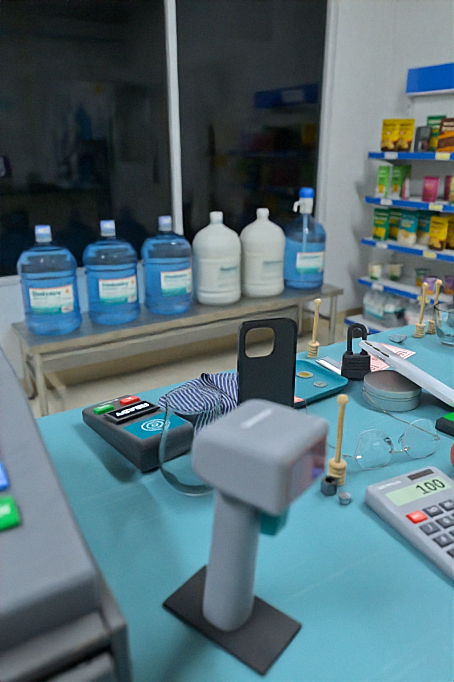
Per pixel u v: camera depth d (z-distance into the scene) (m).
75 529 0.329
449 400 0.735
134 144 2.828
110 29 2.603
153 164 2.915
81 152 2.700
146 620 0.435
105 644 0.305
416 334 1.063
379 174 3.339
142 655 0.405
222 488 0.351
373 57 3.406
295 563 0.492
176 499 0.582
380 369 0.911
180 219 3.056
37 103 2.531
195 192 3.096
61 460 0.655
